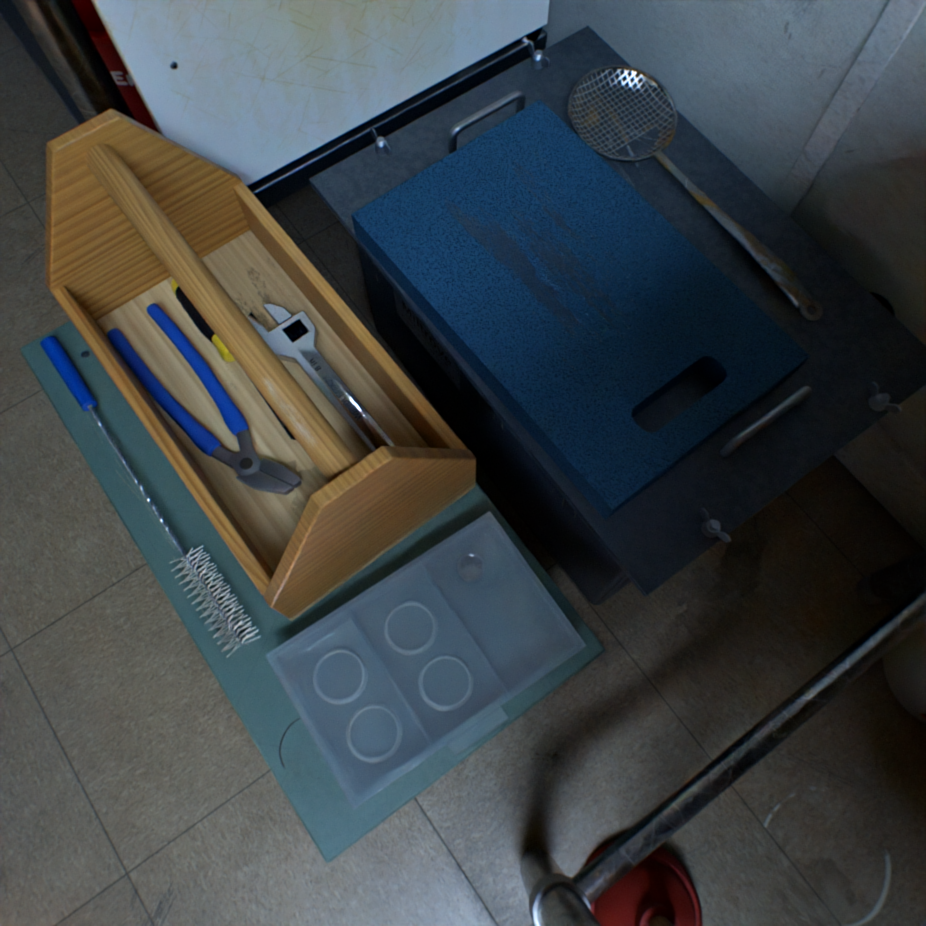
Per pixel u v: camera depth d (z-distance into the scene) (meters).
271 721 0.625
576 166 0.769
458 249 0.734
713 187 0.803
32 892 0.846
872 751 0.899
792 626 0.949
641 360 0.694
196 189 0.693
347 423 0.703
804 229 0.854
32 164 1.189
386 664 0.641
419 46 0.779
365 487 0.503
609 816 0.874
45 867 0.855
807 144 0.778
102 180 0.589
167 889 0.848
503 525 0.683
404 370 1.068
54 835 0.866
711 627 0.948
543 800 0.880
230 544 0.600
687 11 0.815
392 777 0.611
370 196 0.798
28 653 0.935
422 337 0.887
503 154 0.773
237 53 0.662
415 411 0.650
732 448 0.678
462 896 0.846
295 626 0.652
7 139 1.205
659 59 0.890
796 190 0.825
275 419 0.708
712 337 0.702
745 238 0.768
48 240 0.641
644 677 0.927
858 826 0.872
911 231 0.740
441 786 0.885
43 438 1.032
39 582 0.965
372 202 0.753
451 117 0.834
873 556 0.979
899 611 0.722
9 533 0.986
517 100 0.815
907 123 0.680
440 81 0.924
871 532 0.990
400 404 0.686
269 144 0.761
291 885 0.849
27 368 1.068
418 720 0.626
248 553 0.597
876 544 0.985
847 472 1.018
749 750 0.675
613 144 0.821
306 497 0.682
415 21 0.751
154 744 0.899
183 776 0.888
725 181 0.806
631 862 0.646
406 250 0.734
